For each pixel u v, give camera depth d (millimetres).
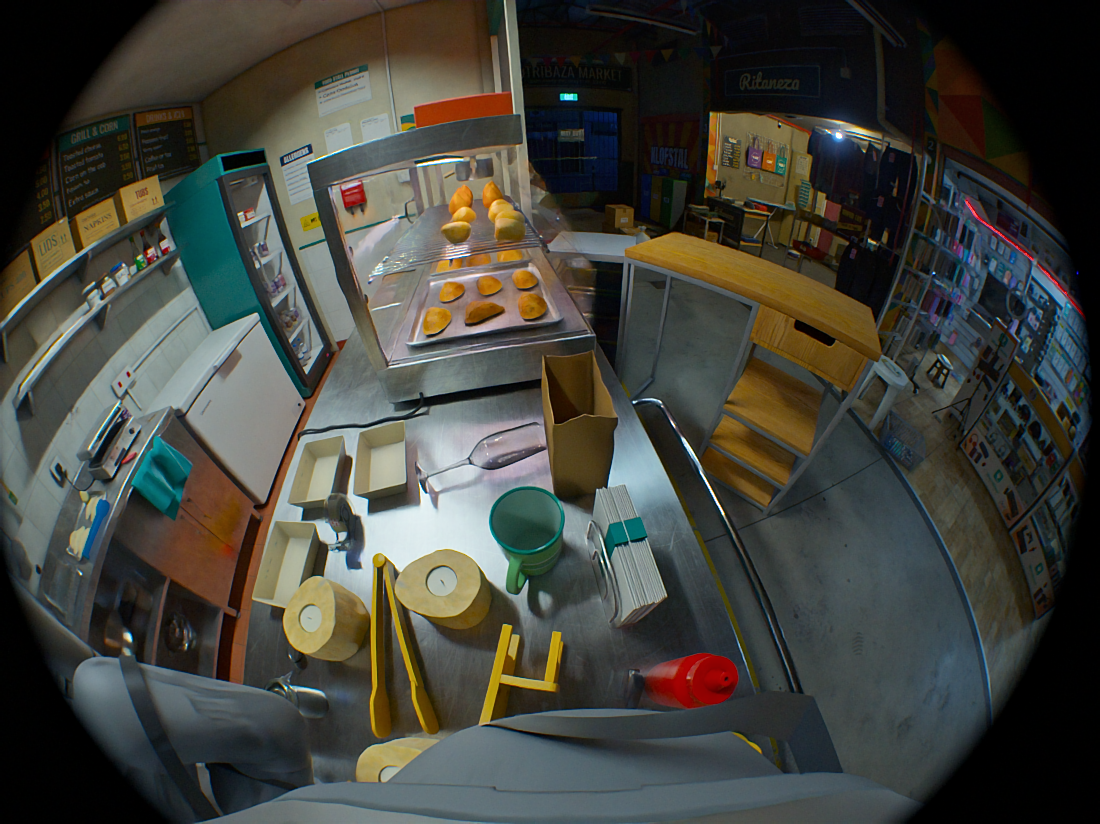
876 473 1345
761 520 1313
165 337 1150
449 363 637
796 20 997
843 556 1065
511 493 396
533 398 680
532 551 336
